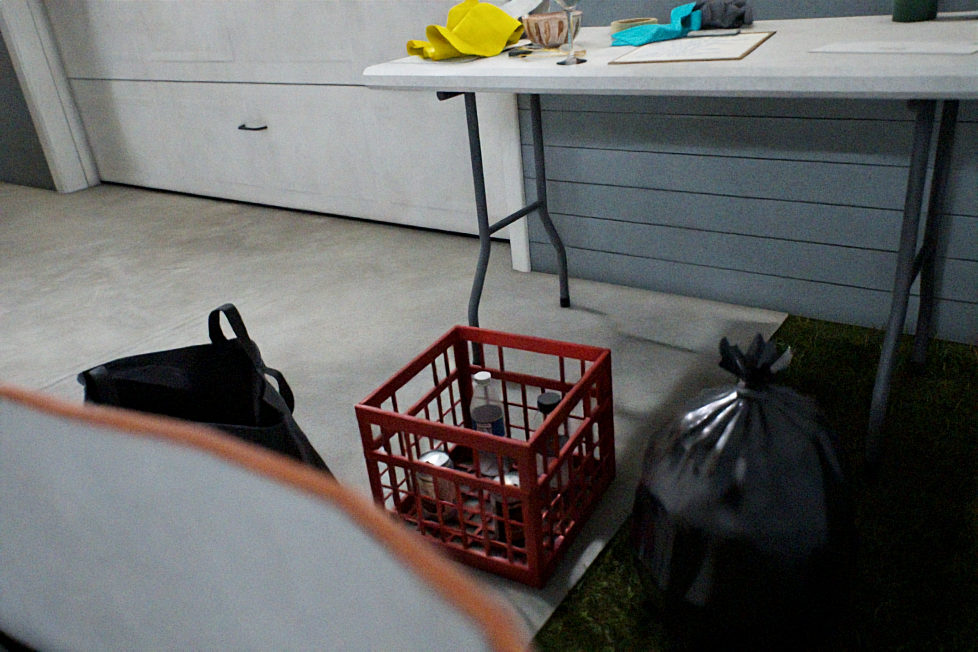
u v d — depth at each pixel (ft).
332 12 9.339
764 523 3.344
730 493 3.409
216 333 5.143
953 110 4.856
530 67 4.876
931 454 5.042
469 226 9.461
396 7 8.780
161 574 1.802
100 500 1.709
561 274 7.375
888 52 4.049
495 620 0.956
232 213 11.497
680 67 4.326
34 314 8.654
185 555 1.668
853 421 5.440
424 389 6.366
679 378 6.140
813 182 6.396
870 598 4.056
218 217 11.378
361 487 5.274
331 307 8.051
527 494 4.039
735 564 3.404
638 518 3.829
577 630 4.040
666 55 4.685
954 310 6.181
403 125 9.404
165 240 10.625
